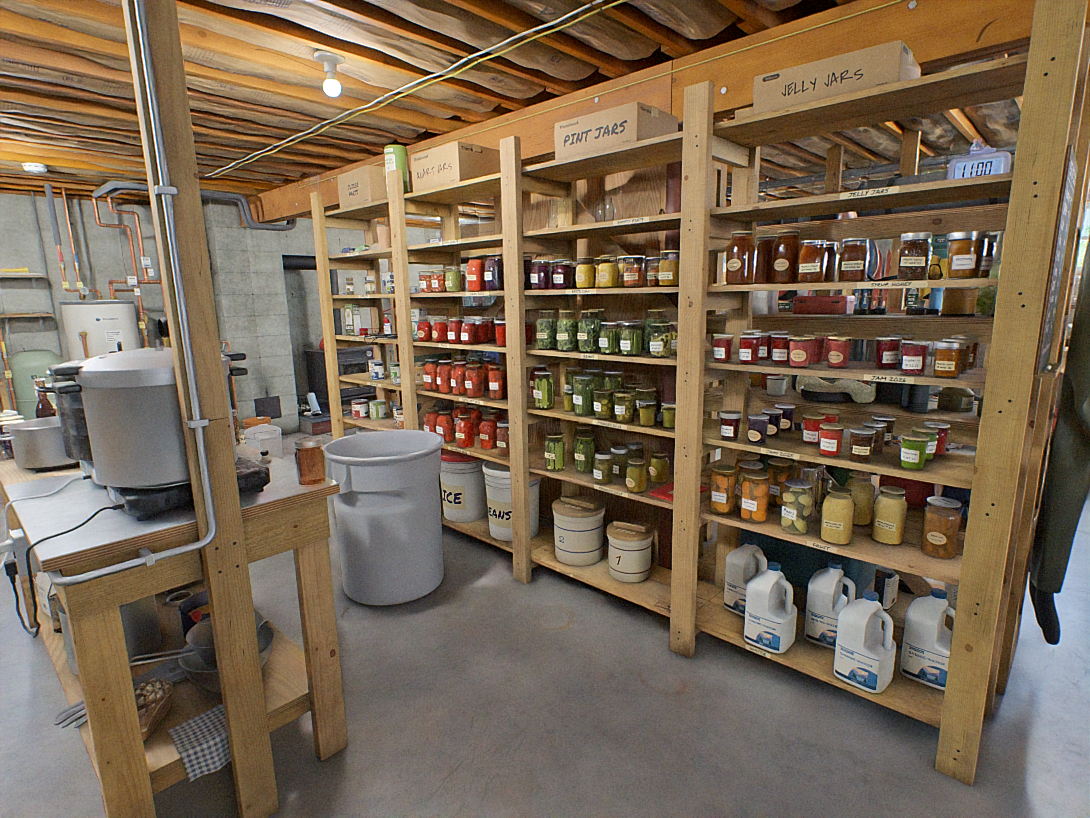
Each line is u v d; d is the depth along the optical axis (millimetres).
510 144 2446
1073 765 1701
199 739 1565
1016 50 1707
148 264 4926
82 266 5085
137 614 1885
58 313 5007
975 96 1597
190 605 2102
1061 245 1456
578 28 2057
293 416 6076
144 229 5377
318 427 5996
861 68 1594
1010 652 1965
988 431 1481
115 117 2930
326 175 4291
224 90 2581
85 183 4543
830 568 2065
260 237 5629
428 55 2256
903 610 2294
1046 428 1851
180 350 1291
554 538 3032
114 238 5224
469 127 3183
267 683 1790
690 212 1941
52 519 1412
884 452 1859
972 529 1537
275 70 2415
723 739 1824
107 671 1332
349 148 3748
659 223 2156
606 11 1923
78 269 4806
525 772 1712
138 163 4005
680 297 2015
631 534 2528
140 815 1419
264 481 1569
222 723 1623
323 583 1698
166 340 1491
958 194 1608
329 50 2184
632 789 1646
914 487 2157
